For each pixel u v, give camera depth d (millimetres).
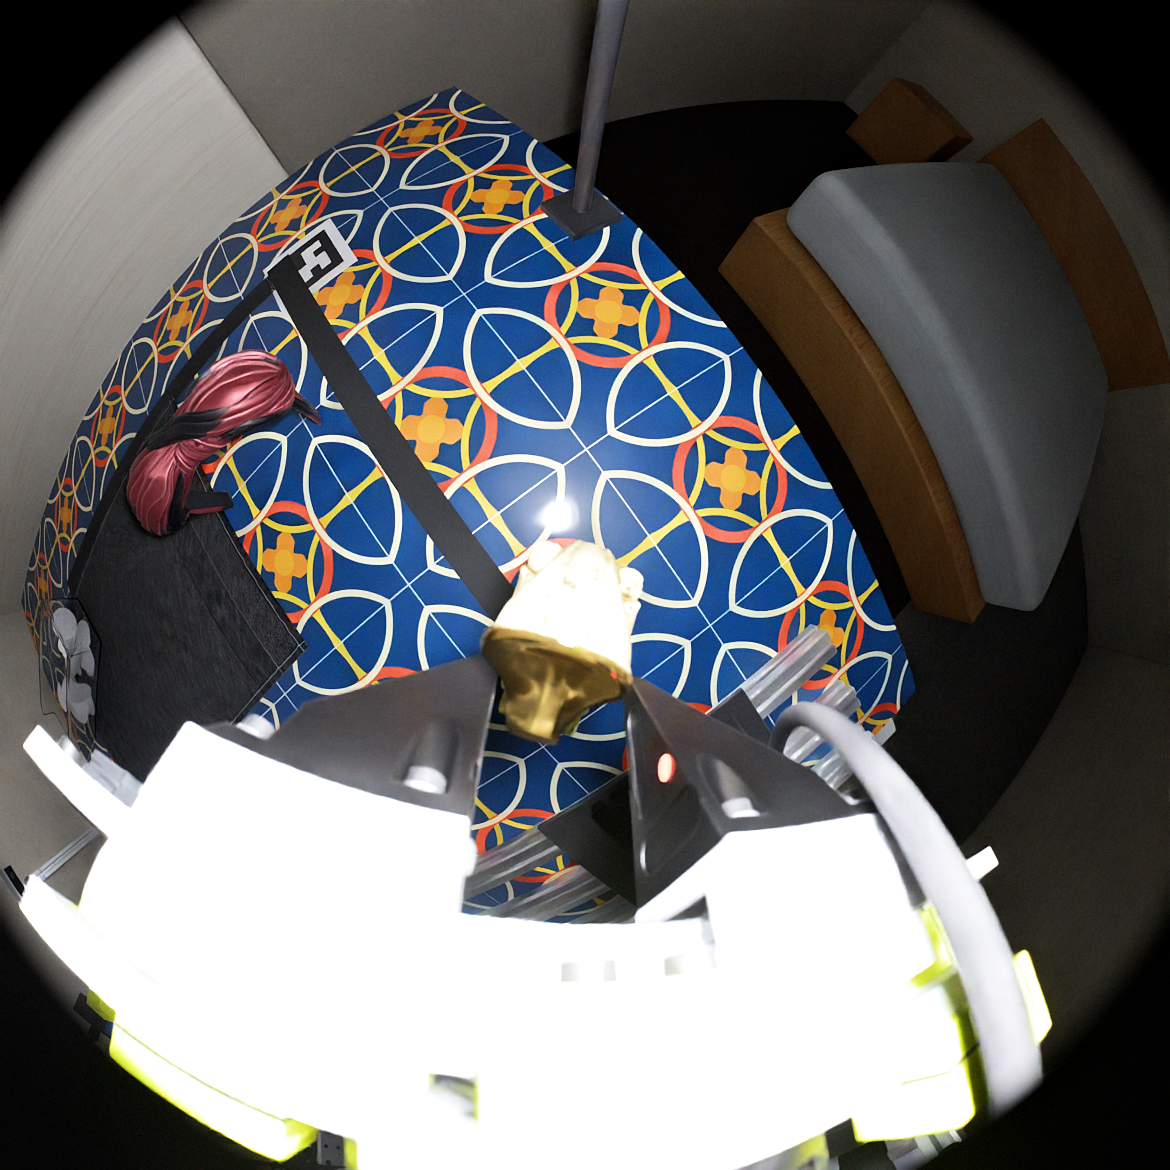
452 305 314
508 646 74
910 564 1169
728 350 342
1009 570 772
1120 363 637
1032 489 670
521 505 338
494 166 299
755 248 882
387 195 290
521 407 330
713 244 1083
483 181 301
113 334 241
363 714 59
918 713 1334
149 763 307
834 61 660
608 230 320
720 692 370
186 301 269
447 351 319
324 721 53
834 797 60
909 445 894
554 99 772
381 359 313
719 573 359
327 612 328
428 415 323
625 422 340
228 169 201
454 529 333
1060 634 1495
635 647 358
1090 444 724
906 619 1276
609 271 325
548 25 429
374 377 314
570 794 365
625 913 357
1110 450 978
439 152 289
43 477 238
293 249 285
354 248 295
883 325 757
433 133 283
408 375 317
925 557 1074
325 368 307
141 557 290
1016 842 1199
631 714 102
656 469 346
